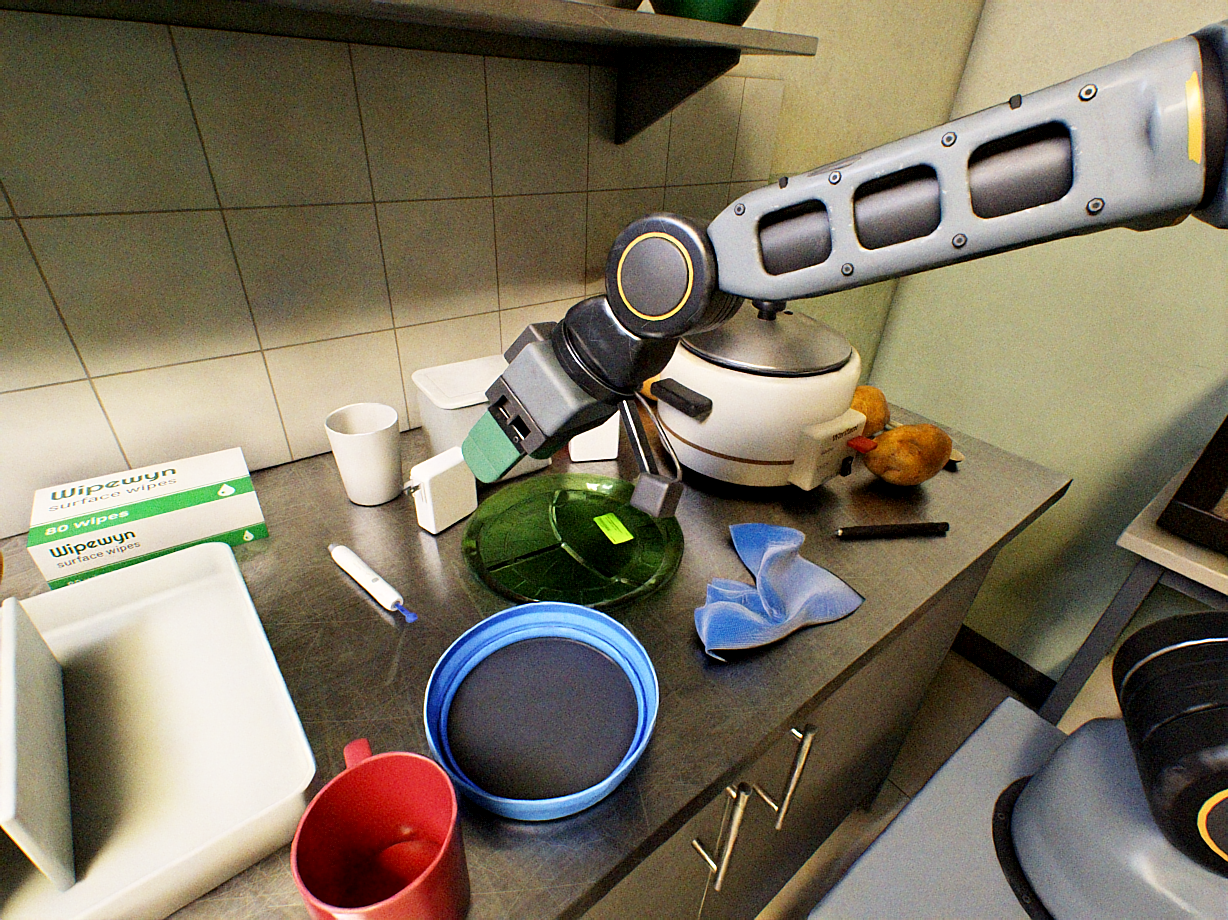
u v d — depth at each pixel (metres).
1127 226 0.271
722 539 0.696
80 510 0.580
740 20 0.692
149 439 0.666
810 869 1.250
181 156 0.581
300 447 0.772
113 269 0.586
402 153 0.698
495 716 0.483
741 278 0.320
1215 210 0.244
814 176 0.293
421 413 0.859
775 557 0.613
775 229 0.315
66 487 0.608
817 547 0.695
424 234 0.752
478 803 0.423
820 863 1.261
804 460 0.733
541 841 0.412
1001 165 0.265
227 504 0.613
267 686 0.495
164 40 0.541
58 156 0.532
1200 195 0.235
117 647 0.519
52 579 0.557
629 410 0.393
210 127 0.585
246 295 0.663
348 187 0.678
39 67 0.504
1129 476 1.321
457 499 0.677
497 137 0.757
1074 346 1.328
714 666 0.543
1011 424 1.469
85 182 0.549
